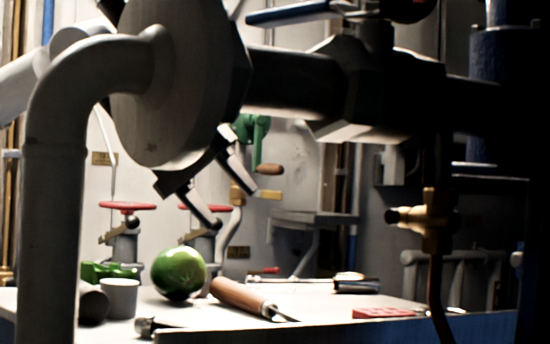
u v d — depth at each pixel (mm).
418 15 2250
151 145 515
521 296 602
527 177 580
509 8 620
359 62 537
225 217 2453
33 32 2197
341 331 635
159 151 506
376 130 556
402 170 2603
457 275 2649
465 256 2650
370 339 646
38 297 483
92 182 2296
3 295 889
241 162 2328
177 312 836
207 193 2426
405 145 580
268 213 2506
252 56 520
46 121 479
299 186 2542
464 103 585
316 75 535
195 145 485
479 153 635
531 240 596
